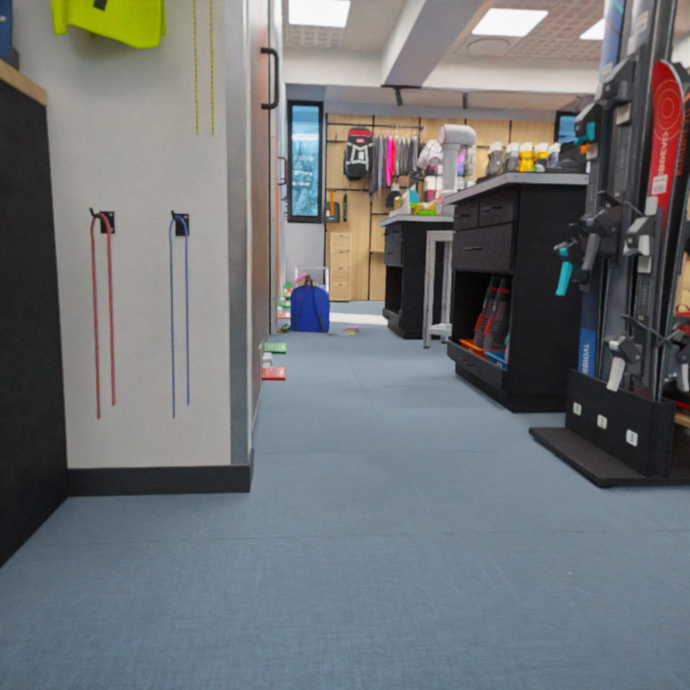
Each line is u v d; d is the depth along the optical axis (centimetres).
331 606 93.0
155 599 94.2
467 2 456.5
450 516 126.2
